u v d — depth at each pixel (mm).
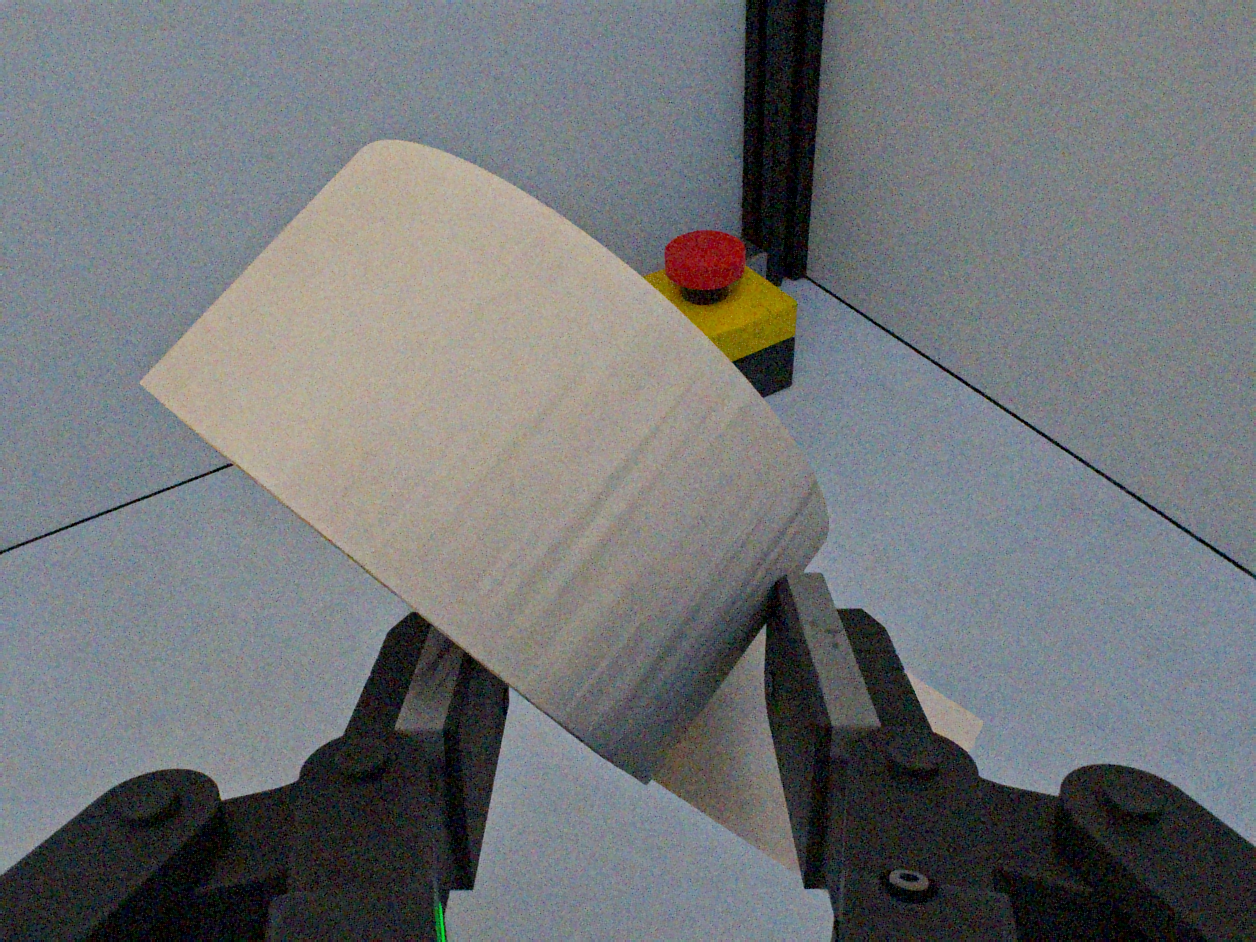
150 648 422
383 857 84
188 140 414
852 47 500
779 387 524
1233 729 360
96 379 450
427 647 116
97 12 372
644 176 543
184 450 493
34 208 398
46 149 389
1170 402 417
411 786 92
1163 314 404
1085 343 444
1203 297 385
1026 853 90
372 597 436
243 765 376
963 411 506
